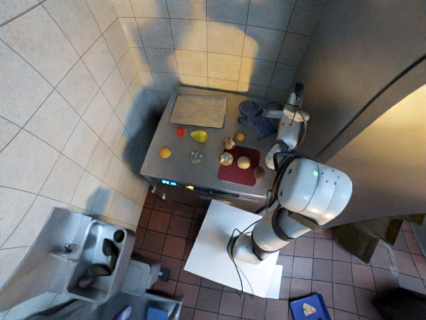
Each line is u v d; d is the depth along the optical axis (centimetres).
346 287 148.4
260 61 103.6
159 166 105.1
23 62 54.2
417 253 161.3
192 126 117.0
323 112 61.3
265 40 90.9
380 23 37.4
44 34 58.3
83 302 94.4
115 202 129.7
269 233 40.6
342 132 47.5
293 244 167.1
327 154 54.5
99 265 89.5
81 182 91.4
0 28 49.2
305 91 82.5
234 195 105.5
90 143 94.3
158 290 148.6
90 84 84.6
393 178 54.7
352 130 42.8
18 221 60.9
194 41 99.6
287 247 166.0
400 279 151.7
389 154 43.9
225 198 116.4
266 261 84.8
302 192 26.4
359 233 161.3
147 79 133.6
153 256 162.0
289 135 61.3
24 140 58.3
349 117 44.8
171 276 154.5
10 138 54.4
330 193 25.7
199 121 118.5
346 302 143.5
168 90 141.1
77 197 89.5
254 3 75.1
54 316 78.7
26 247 65.3
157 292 147.8
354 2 48.5
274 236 39.6
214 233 91.0
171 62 116.1
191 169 104.5
